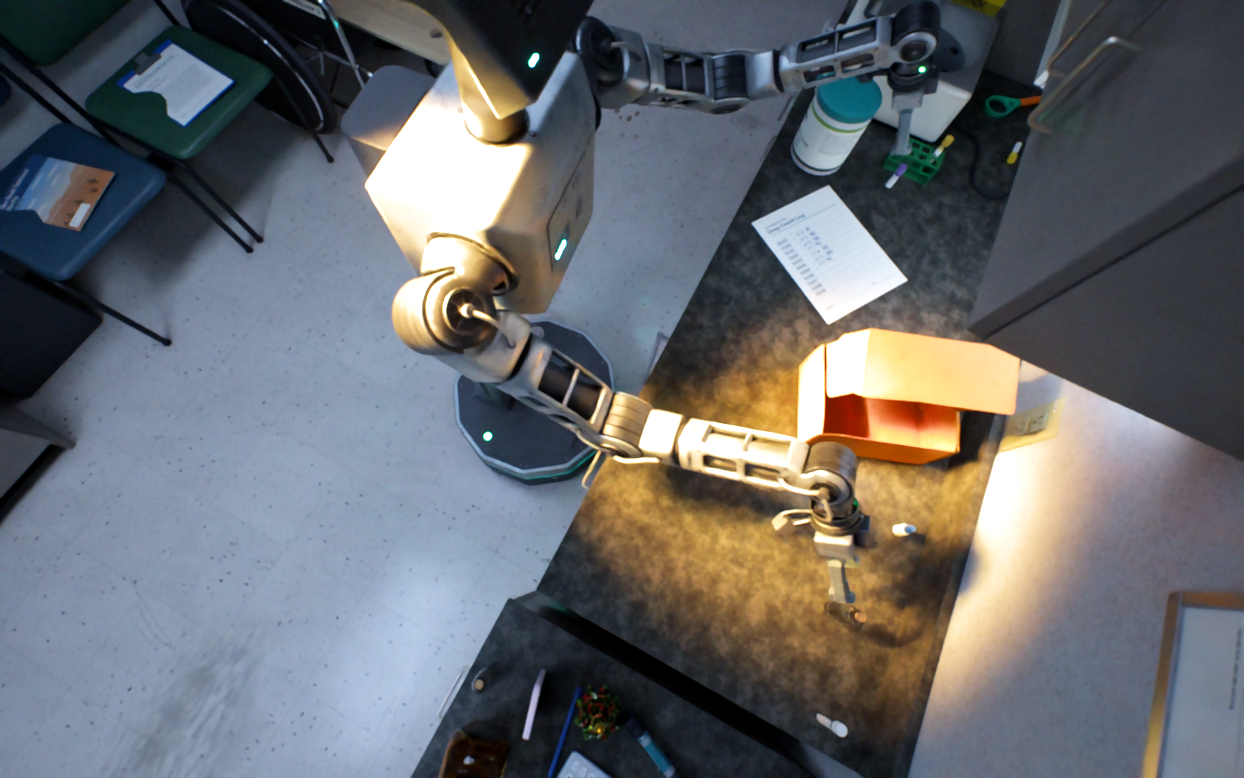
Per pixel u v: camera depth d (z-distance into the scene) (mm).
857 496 1009
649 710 1027
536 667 1042
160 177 1701
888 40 858
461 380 1725
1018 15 1265
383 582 1762
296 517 1816
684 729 1019
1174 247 397
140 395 1929
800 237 1190
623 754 1002
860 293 1150
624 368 2045
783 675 904
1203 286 412
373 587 1756
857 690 901
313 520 1815
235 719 1619
